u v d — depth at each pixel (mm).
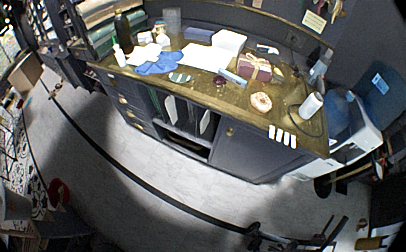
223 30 738
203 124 854
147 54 694
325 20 383
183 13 781
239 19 673
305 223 882
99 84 1682
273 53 654
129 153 1307
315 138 431
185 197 1107
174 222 974
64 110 1586
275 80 569
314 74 559
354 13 229
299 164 556
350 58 424
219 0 608
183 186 1162
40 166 1026
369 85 406
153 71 601
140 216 975
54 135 1326
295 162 560
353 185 992
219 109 496
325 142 420
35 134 1282
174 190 1138
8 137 1082
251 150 671
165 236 893
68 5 742
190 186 1165
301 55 627
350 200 883
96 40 596
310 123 472
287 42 634
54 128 1390
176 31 891
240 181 1194
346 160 621
